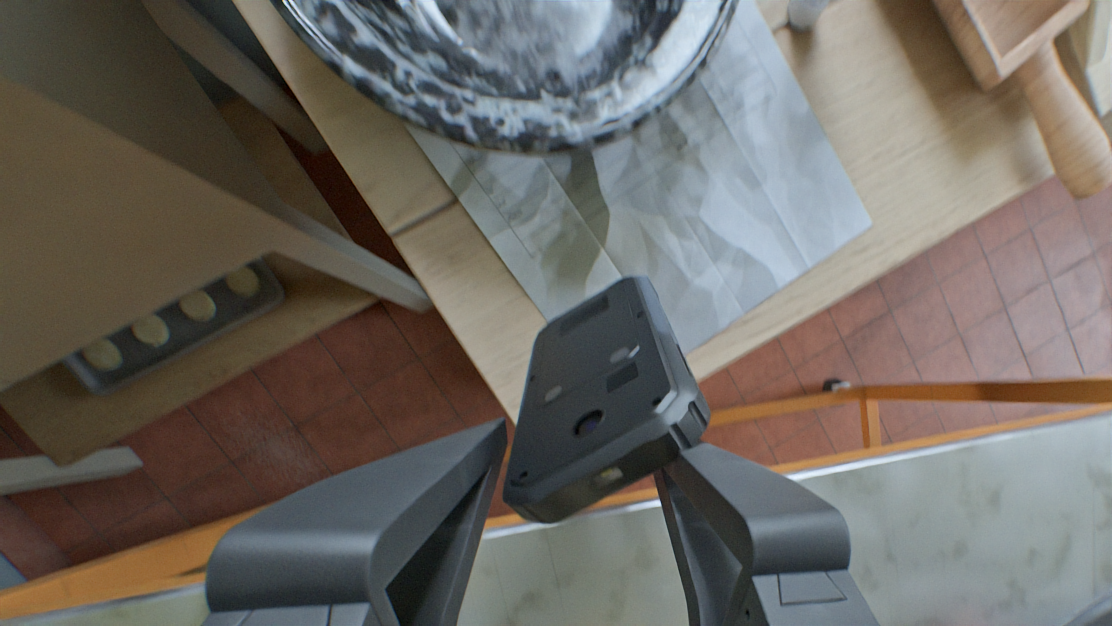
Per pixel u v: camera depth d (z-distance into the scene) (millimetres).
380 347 973
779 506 84
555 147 211
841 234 288
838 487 269
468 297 260
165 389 802
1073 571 305
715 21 215
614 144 260
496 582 245
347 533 65
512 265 260
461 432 115
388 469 88
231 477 960
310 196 798
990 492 286
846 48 274
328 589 62
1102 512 302
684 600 263
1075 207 1188
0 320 435
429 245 253
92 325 503
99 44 384
